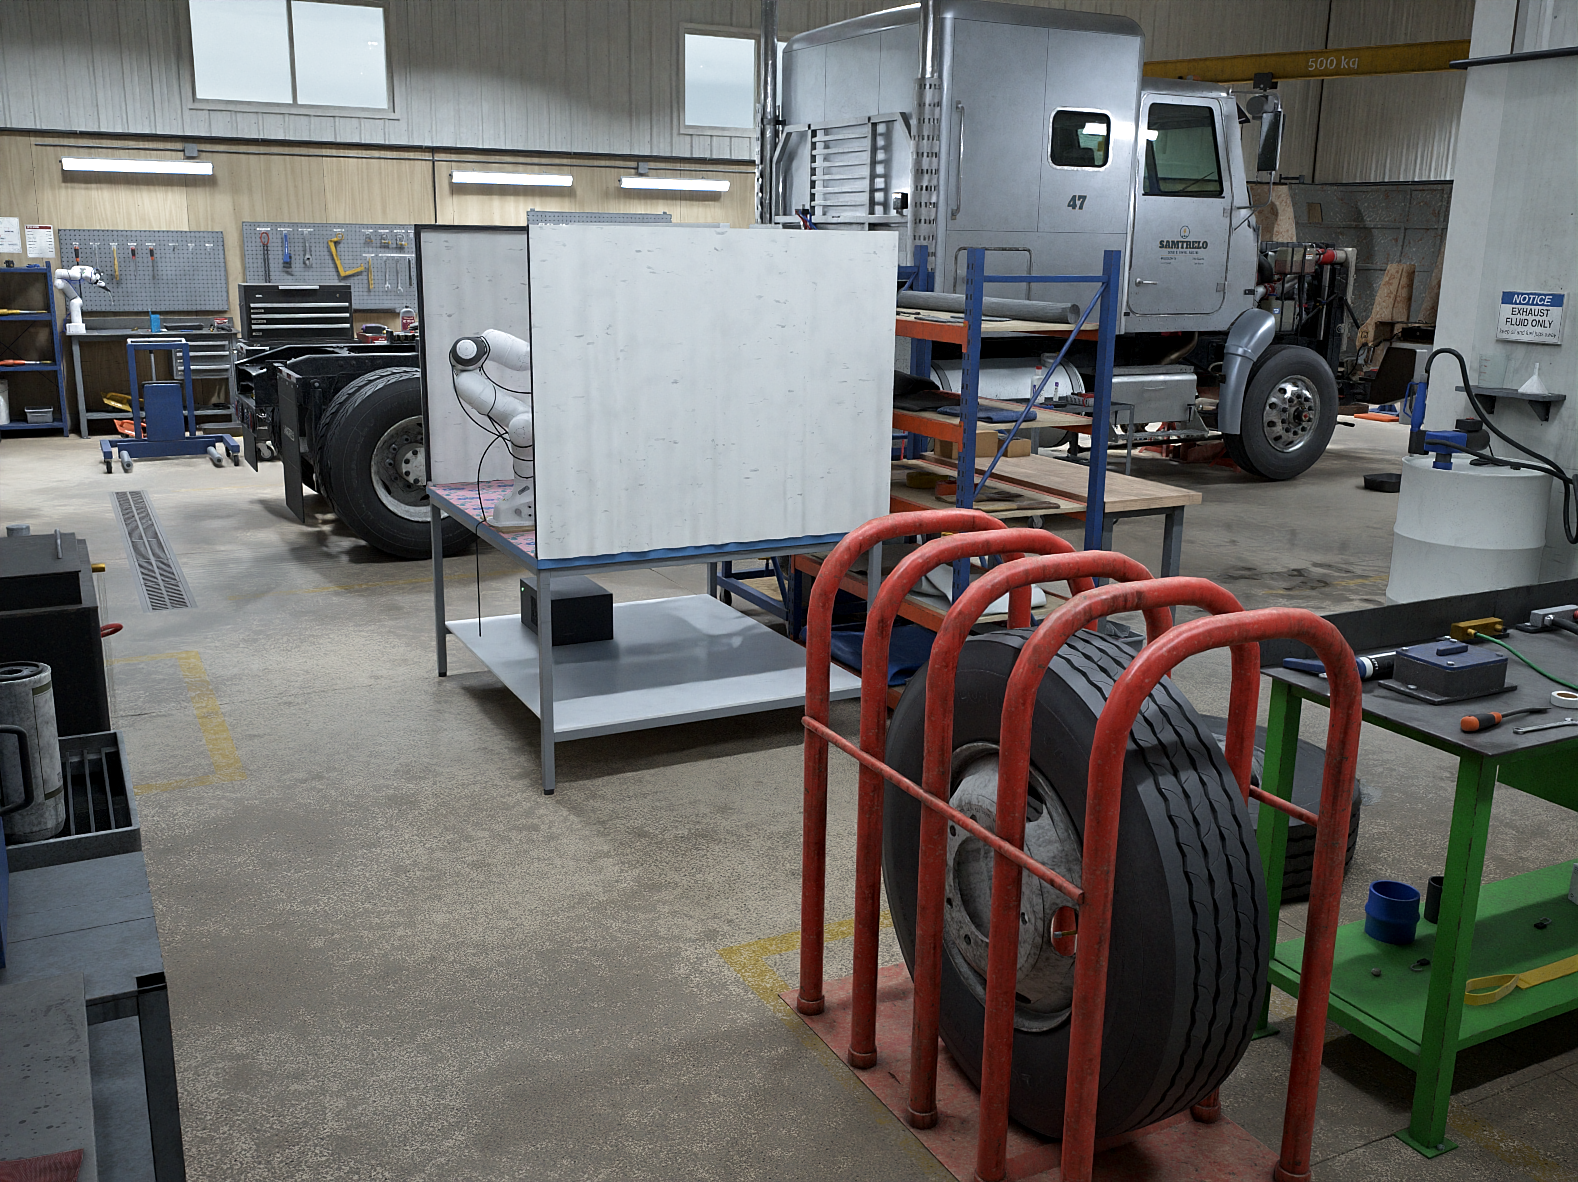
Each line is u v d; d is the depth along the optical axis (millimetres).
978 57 9102
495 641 5709
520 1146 2932
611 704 4972
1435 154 17496
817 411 4882
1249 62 13828
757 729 5424
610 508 4609
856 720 5544
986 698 2914
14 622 2800
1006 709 2566
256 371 8361
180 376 12695
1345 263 11831
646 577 7784
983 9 9064
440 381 5769
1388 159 18097
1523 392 5951
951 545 3017
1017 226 9519
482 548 8424
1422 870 4299
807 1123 3024
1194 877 2530
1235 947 2561
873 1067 3223
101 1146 2274
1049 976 2818
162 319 13060
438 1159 2887
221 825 4475
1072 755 2680
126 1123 2334
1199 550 8702
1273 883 3306
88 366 12894
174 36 12635
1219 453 11904
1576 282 5838
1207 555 8567
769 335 4737
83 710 2893
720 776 4949
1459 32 17052
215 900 3977
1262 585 7840
